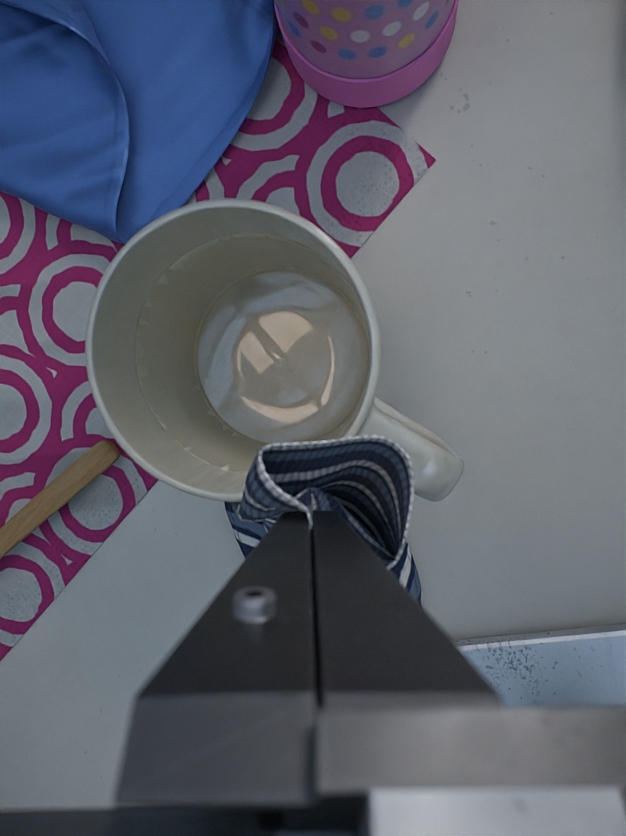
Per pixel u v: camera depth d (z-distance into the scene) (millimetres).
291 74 255
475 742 55
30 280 277
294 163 257
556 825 51
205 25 255
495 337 252
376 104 247
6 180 261
